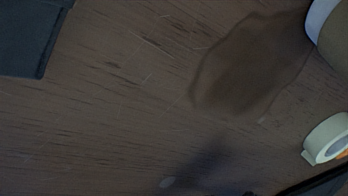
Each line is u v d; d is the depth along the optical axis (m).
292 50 0.209
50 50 0.119
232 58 0.188
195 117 0.215
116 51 0.149
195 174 0.274
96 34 0.138
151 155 0.223
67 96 0.155
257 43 0.189
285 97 0.249
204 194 0.313
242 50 0.187
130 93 0.172
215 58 0.182
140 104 0.181
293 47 0.207
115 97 0.169
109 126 0.183
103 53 0.146
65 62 0.141
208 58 0.180
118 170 0.218
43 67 0.122
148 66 0.164
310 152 0.327
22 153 0.168
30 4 0.103
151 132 0.205
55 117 0.160
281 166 0.353
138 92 0.174
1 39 0.106
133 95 0.174
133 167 0.224
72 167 0.194
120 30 0.142
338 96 0.291
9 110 0.146
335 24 0.166
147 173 0.238
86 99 0.161
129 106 0.178
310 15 0.183
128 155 0.211
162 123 0.203
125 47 0.149
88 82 0.154
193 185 0.288
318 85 0.259
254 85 0.218
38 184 0.191
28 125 0.156
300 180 0.421
